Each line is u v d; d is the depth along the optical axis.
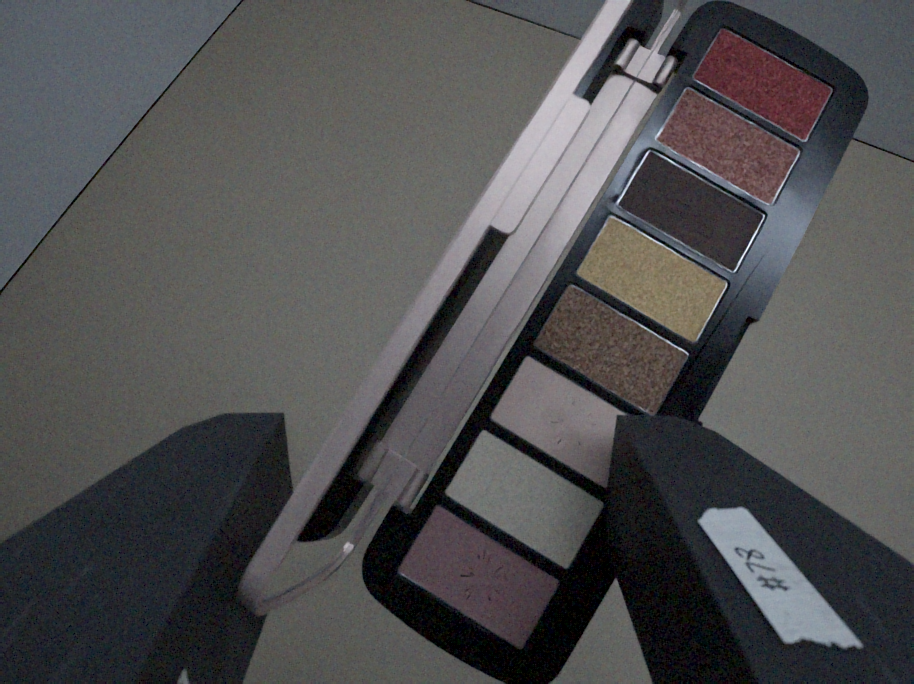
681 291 0.109
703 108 0.114
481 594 0.102
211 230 0.491
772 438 0.433
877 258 0.489
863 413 0.441
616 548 0.096
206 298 0.469
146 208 0.499
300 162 0.517
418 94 0.545
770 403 0.443
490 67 0.558
